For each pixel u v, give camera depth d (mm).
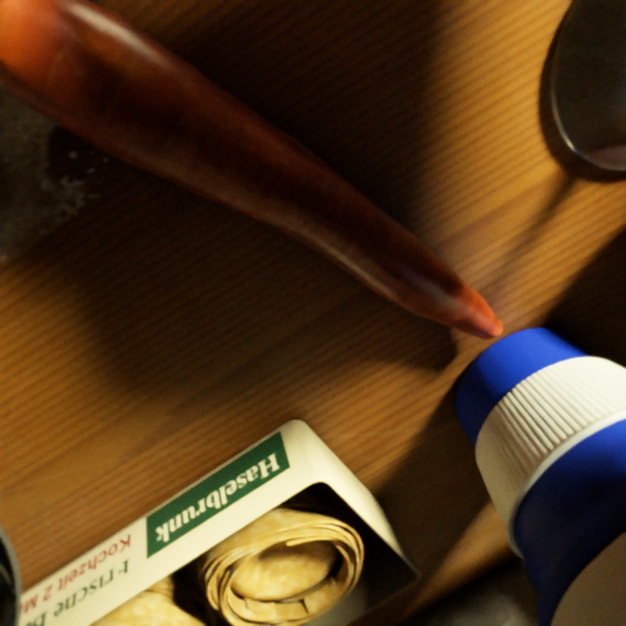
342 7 152
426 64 165
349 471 238
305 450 202
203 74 151
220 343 194
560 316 230
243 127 139
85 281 171
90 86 120
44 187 154
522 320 225
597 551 147
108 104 122
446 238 197
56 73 117
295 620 232
